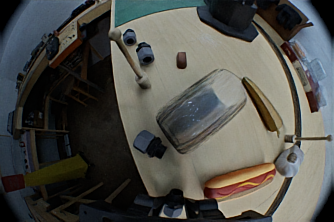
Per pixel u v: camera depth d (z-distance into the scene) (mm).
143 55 141
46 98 939
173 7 207
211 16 173
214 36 171
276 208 73
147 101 157
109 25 977
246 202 104
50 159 1025
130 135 150
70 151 1262
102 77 1445
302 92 118
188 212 86
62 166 735
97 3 364
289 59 137
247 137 129
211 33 174
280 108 127
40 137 904
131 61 97
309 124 98
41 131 817
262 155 118
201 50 166
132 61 98
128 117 155
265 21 179
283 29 124
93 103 1371
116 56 185
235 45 163
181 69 161
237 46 162
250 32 155
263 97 115
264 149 120
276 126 100
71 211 507
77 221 250
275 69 142
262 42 160
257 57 153
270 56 150
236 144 130
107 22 914
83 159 1120
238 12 115
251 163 120
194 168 131
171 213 93
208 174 127
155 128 148
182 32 180
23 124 499
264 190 101
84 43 988
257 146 123
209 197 95
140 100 158
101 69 1487
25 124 493
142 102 157
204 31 177
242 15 118
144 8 222
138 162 141
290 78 125
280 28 134
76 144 1283
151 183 133
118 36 60
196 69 159
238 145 129
